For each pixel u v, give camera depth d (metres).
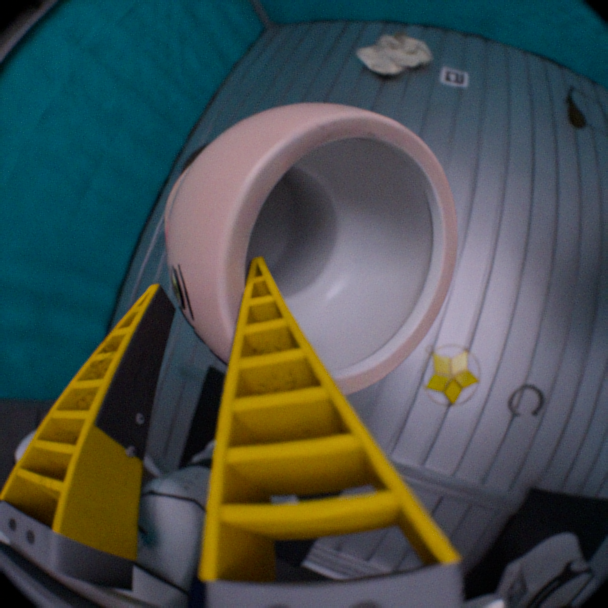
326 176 0.185
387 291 0.191
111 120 0.512
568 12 0.256
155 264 0.677
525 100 0.479
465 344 0.458
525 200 0.459
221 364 0.578
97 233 0.600
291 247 0.272
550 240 0.434
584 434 0.360
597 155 0.409
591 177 0.412
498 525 0.371
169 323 0.122
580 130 0.427
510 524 0.340
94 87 0.433
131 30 0.419
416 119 0.549
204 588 1.112
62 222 0.504
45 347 0.534
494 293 0.456
